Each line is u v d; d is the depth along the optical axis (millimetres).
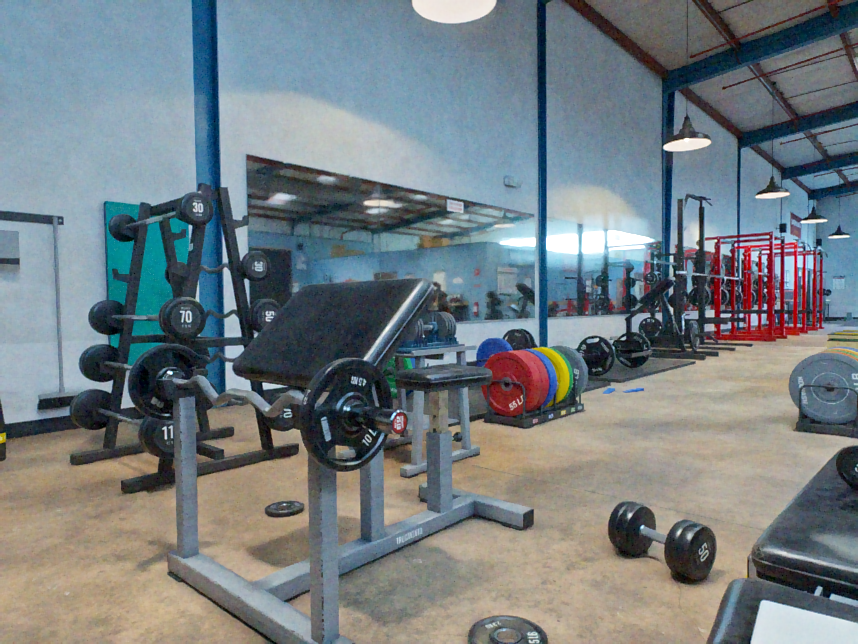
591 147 9815
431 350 2853
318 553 1290
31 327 3815
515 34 8042
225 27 4811
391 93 6261
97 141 4097
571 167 9299
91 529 2166
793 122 15857
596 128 9946
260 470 2927
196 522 1776
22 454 3312
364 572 1788
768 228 19792
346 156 5802
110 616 1549
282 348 1724
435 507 2120
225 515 2296
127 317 3080
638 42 10837
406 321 1560
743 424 3890
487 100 7572
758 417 4120
